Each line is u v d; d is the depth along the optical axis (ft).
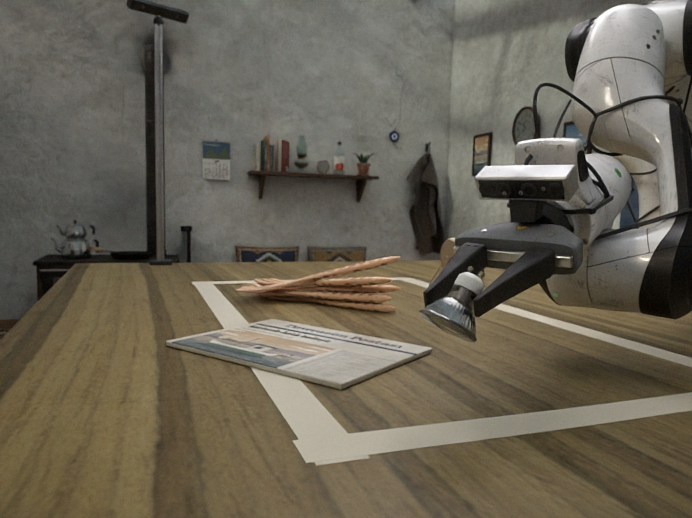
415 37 15.478
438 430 1.515
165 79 13.691
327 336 2.471
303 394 1.775
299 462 1.308
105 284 3.993
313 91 14.801
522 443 1.448
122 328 2.633
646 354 2.396
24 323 2.673
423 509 1.117
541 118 12.125
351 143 15.250
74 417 1.538
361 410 1.651
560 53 11.526
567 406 1.732
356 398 1.752
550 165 1.734
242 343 2.310
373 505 1.127
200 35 13.823
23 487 1.151
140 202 13.820
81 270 4.742
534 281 1.594
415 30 15.457
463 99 15.283
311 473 1.256
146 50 12.447
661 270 1.941
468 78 15.023
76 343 2.334
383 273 5.117
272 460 1.315
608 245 2.091
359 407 1.675
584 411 1.688
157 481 1.200
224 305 3.292
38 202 13.148
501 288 1.507
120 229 13.750
